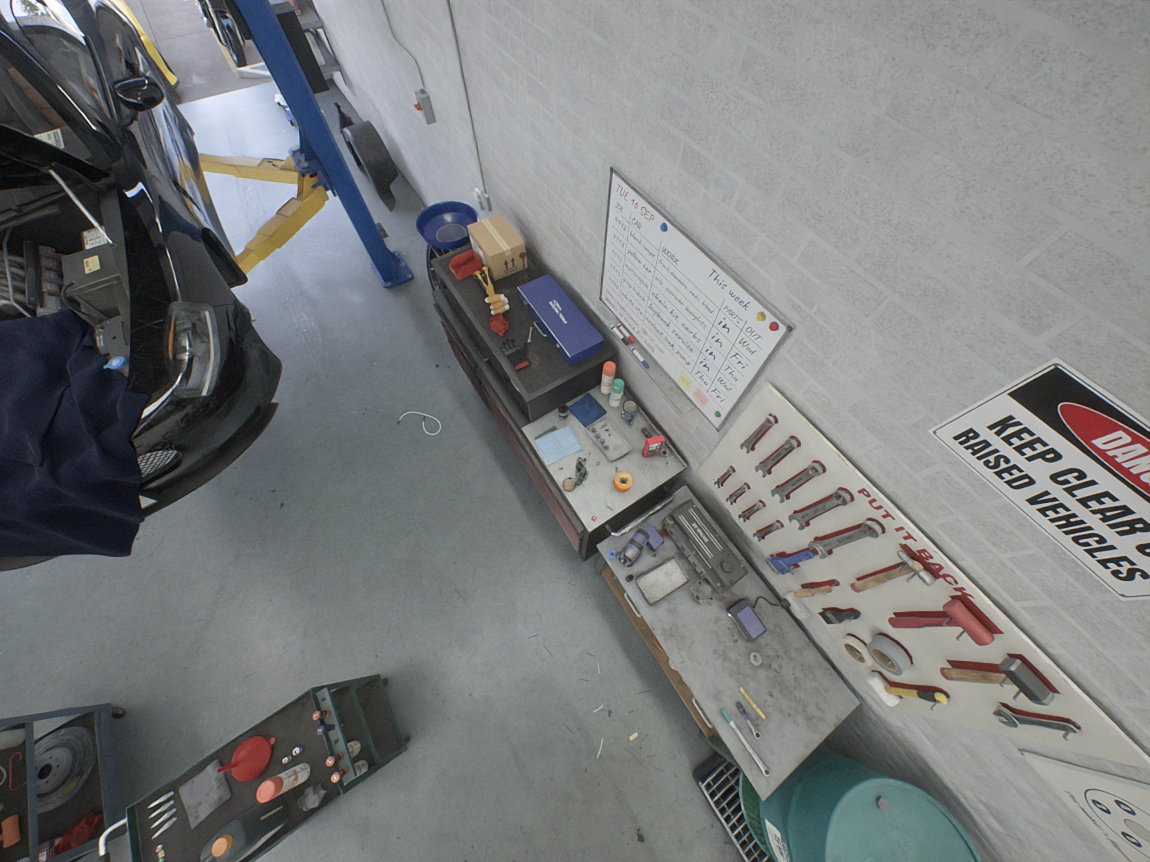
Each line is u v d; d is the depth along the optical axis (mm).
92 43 2542
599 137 1505
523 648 2684
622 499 2064
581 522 2014
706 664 1882
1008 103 635
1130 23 517
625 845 2256
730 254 1249
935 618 1178
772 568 1823
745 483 1748
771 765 1718
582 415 2273
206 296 1898
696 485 2239
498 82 1937
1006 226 703
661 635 1934
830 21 772
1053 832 1277
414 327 3898
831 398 1192
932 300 852
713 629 1949
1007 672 1035
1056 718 1041
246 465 3232
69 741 2263
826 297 1051
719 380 1580
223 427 1961
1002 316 768
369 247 3775
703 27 981
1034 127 624
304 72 2711
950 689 1310
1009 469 879
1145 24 510
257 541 2967
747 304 1270
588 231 1900
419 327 3899
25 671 2578
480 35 1869
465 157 2820
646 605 1993
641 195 1438
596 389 2362
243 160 3313
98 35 2600
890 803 1569
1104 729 951
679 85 1114
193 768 1728
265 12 2387
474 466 3261
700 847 2258
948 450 975
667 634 1936
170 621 2721
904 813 1556
